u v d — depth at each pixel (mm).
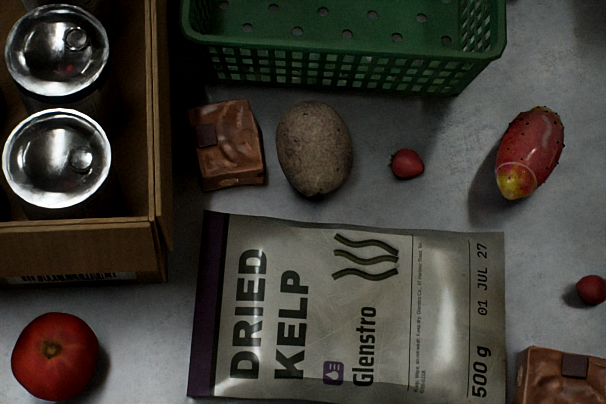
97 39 791
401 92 907
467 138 903
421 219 878
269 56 842
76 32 792
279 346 799
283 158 848
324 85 900
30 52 785
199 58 855
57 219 768
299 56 915
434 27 931
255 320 804
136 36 912
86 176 756
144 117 888
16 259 743
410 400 805
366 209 878
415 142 899
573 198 890
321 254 824
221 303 817
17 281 822
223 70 878
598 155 904
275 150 891
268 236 828
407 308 813
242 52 914
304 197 879
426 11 935
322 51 812
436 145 900
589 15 947
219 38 809
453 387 801
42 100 782
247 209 873
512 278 865
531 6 947
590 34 940
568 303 861
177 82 907
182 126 894
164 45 802
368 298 814
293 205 876
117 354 830
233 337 804
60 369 770
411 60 835
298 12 929
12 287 837
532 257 872
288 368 795
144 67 903
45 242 719
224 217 850
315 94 909
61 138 765
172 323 840
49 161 759
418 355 803
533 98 918
